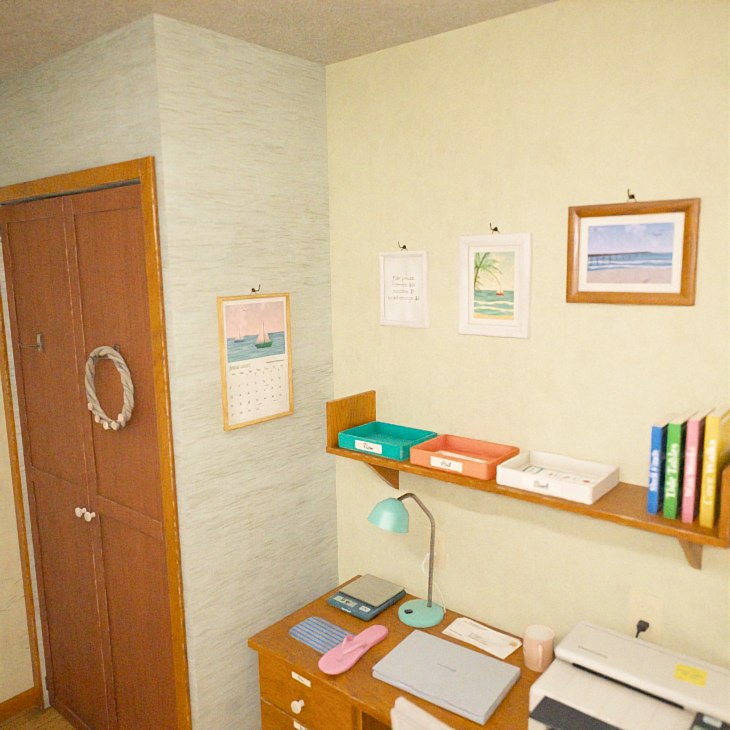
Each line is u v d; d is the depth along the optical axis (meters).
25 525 2.571
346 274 2.138
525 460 1.743
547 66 1.619
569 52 1.580
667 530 1.358
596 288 1.606
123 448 2.037
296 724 1.807
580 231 1.612
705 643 1.556
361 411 2.075
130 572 2.114
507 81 1.692
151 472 1.948
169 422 1.790
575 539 1.737
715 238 1.430
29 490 2.542
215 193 1.799
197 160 1.745
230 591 1.966
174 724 2.058
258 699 2.096
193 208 1.748
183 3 1.557
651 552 1.611
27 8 1.571
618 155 1.538
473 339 1.859
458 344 1.894
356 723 1.674
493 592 1.929
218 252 1.824
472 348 1.865
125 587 2.150
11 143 2.211
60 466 2.349
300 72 2.000
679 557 1.569
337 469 2.284
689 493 1.368
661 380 1.542
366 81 1.983
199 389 1.814
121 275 1.911
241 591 1.999
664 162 1.476
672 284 1.492
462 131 1.795
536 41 1.629
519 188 1.709
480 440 1.861
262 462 2.020
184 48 1.686
